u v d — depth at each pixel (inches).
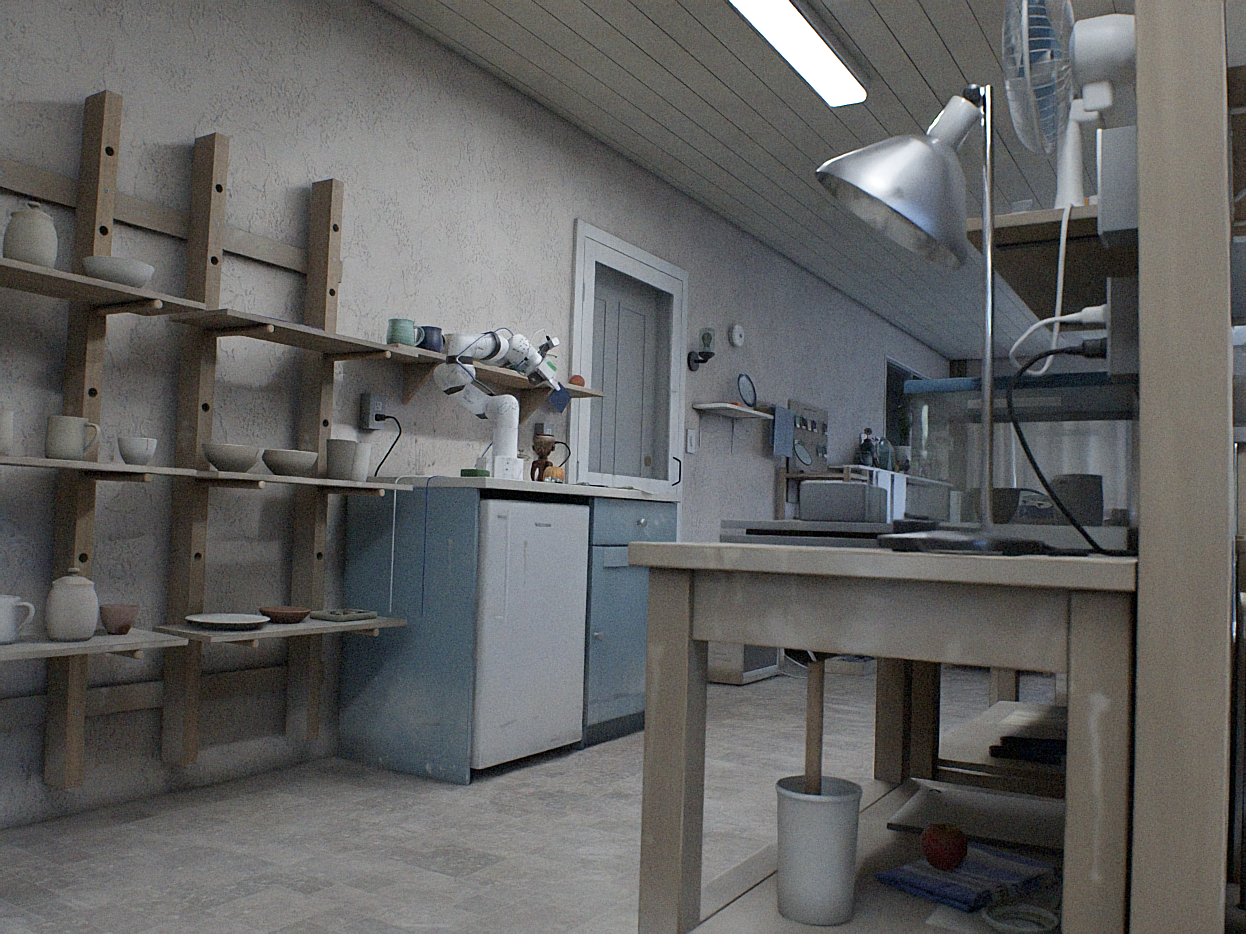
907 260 251.12
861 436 299.70
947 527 56.29
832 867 51.01
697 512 211.34
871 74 149.07
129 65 102.90
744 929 50.31
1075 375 60.15
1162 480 38.40
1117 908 39.11
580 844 95.35
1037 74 57.12
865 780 123.31
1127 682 39.49
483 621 117.45
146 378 105.04
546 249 165.84
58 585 86.52
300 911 76.25
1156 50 39.31
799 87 154.55
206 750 111.10
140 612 104.42
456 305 146.96
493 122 154.03
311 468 119.48
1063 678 174.20
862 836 66.49
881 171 45.50
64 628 85.99
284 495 120.54
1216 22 38.21
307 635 118.18
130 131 103.15
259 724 117.26
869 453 286.82
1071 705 40.52
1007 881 55.95
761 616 48.28
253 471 116.71
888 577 44.01
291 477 103.62
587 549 135.51
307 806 104.42
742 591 48.88
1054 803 73.80
